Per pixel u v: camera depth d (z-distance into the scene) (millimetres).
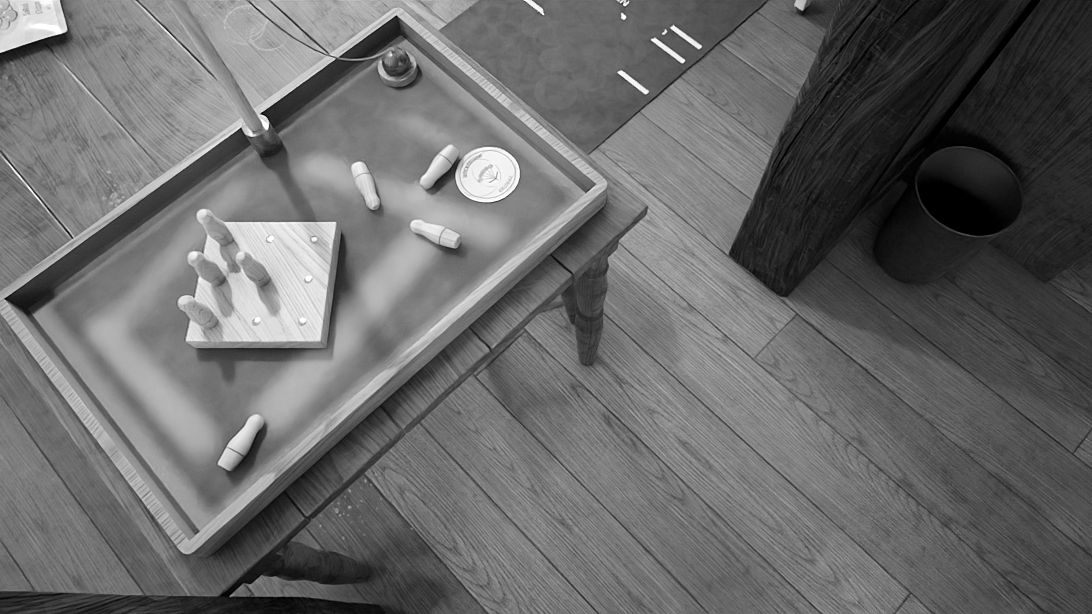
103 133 1178
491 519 1643
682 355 1778
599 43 2130
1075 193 1596
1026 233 1766
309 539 1634
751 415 1720
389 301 1041
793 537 1618
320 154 1135
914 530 1619
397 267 1061
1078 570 1583
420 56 1202
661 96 2062
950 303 1816
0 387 1777
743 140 2003
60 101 1203
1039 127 1552
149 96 1204
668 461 1684
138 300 1048
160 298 1049
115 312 1042
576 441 1705
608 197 1119
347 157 1132
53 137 1177
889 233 1758
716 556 1606
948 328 1792
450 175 1117
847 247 1878
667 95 2063
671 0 2185
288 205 1102
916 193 1591
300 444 930
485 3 2193
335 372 1003
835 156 1328
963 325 1794
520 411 1733
